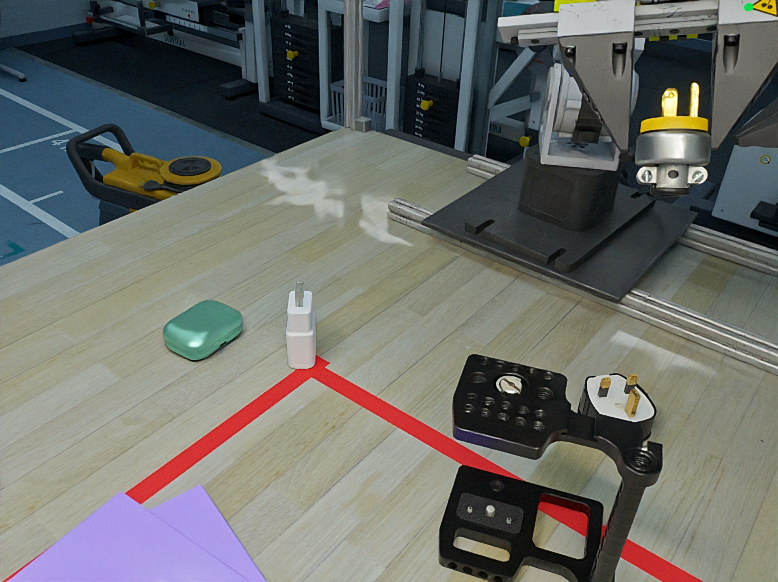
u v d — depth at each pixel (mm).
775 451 524
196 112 3197
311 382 570
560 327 645
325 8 2599
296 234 772
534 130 2512
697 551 448
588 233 721
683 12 392
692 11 390
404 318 648
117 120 3081
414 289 689
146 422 527
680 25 396
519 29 429
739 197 2202
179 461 496
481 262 736
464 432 364
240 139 2941
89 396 548
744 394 576
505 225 730
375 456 506
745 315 671
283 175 898
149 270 702
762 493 490
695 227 775
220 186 865
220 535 435
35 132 2937
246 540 444
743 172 2163
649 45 4470
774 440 533
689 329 633
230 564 419
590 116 653
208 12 3436
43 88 3400
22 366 575
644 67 4050
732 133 3202
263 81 3099
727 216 2251
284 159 940
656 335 639
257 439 516
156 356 591
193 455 501
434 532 454
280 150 2865
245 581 400
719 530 462
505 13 2641
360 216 812
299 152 961
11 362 579
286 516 460
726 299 693
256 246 748
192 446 508
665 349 622
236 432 521
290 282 692
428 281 702
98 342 604
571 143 727
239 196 844
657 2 398
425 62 2619
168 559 410
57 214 2350
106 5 4068
